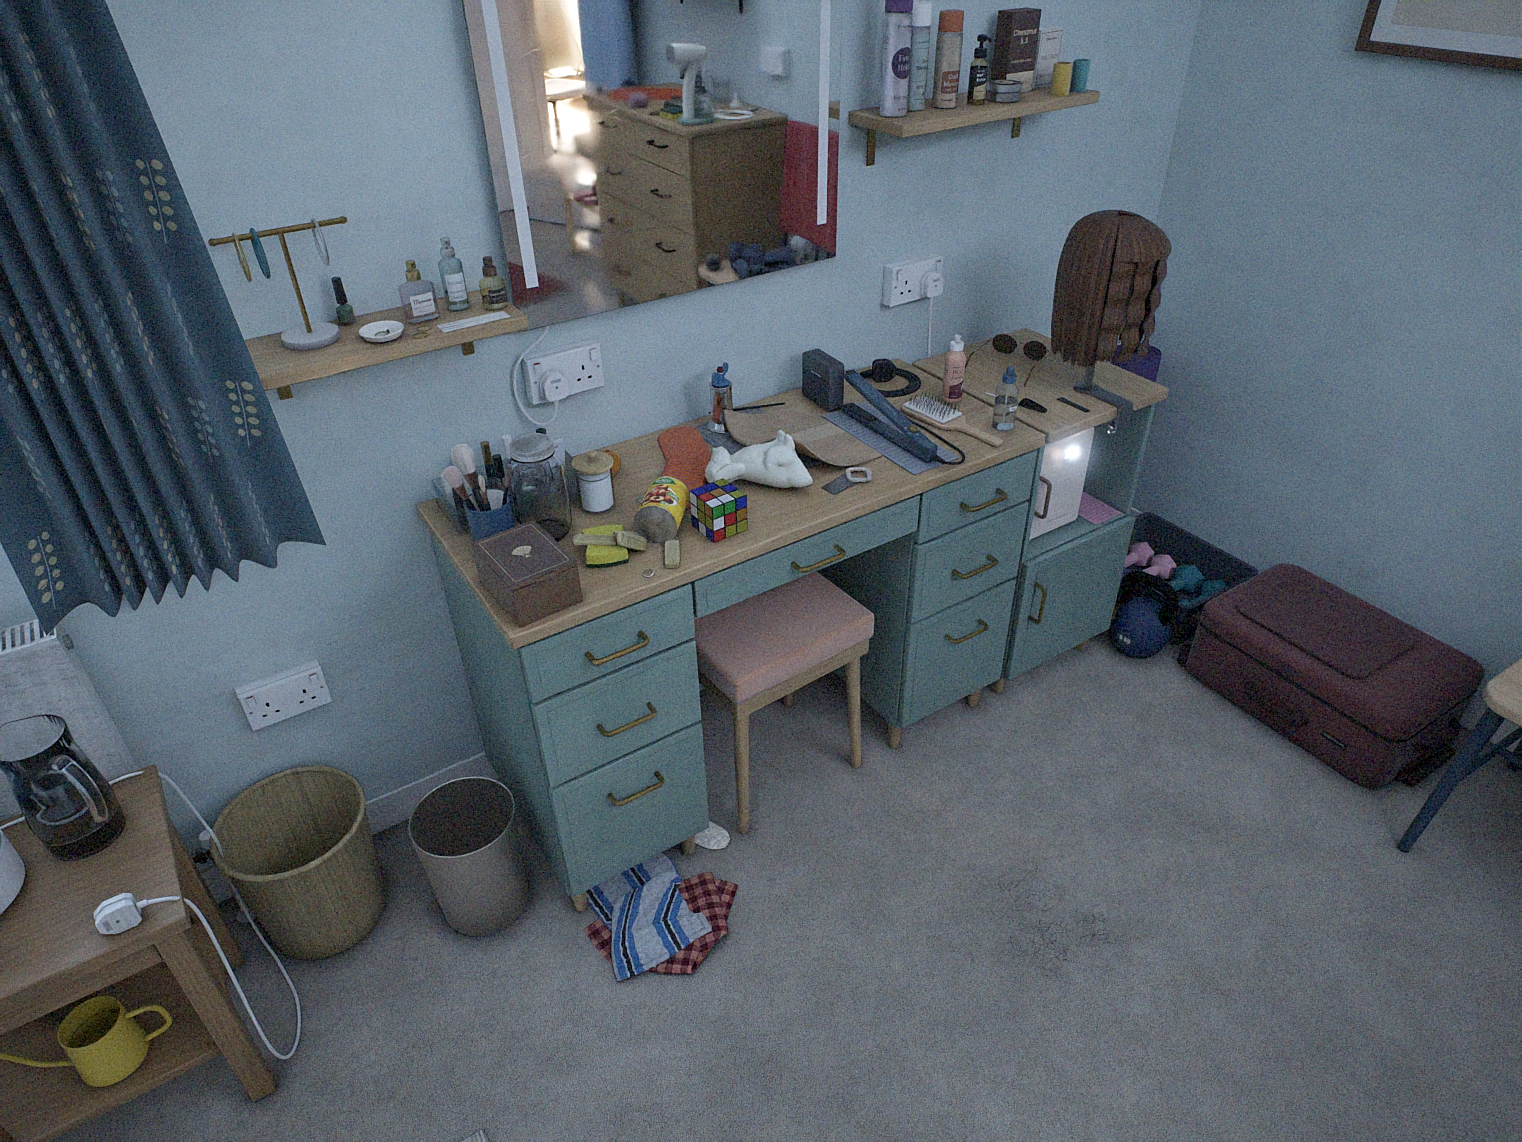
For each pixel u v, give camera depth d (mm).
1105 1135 1635
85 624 1633
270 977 1896
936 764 2309
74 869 1495
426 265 1655
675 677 1758
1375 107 2102
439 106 1549
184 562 1501
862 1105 1682
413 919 1995
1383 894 2001
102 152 1198
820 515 1778
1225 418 2652
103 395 1323
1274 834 2128
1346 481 2428
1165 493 2902
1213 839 2120
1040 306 2544
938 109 1949
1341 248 2256
